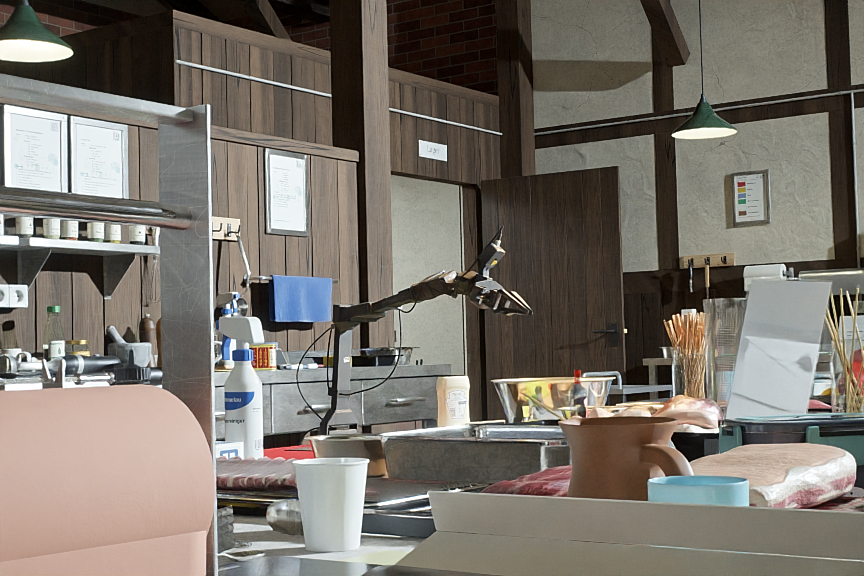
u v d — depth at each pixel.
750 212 8.221
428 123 8.401
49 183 4.288
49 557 0.686
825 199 7.962
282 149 5.218
